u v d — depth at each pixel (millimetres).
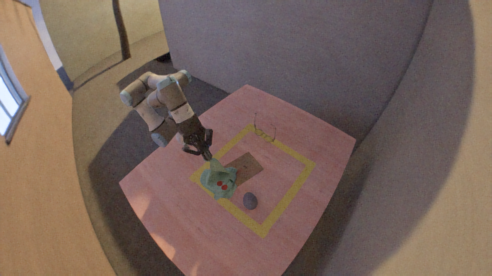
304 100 1700
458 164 163
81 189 1439
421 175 306
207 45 2083
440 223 153
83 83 3512
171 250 540
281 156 827
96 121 2247
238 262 528
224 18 1581
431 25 387
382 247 304
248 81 2074
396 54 785
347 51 1059
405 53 726
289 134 916
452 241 98
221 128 944
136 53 4344
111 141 1947
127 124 2154
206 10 1629
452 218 126
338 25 959
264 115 1009
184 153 837
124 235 1202
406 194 342
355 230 542
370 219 482
